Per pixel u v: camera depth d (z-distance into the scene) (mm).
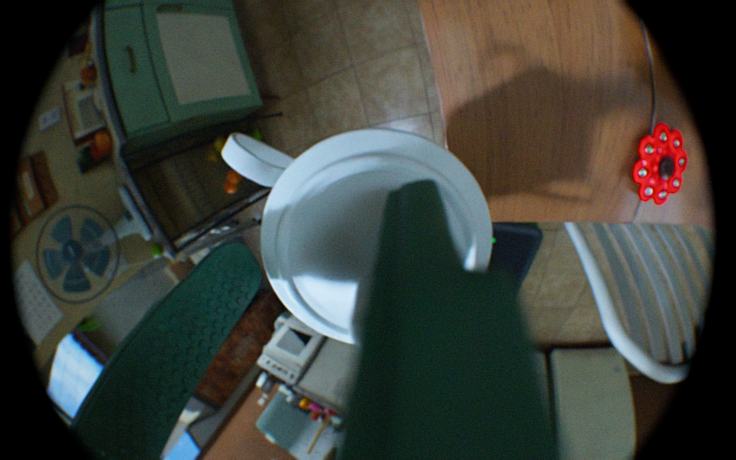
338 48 752
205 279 58
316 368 1564
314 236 67
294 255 73
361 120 922
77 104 263
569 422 631
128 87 364
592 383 728
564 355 979
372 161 62
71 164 377
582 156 126
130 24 268
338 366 1543
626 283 196
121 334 2484
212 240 1360
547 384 1002
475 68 132
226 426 1552
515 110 137
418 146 64
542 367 1033
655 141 71
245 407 1759
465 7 105
